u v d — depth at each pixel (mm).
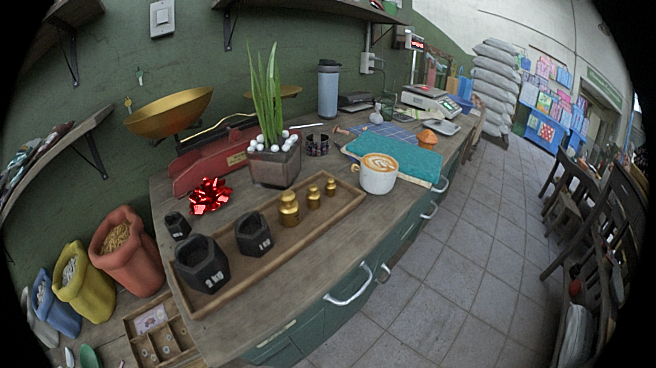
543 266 960
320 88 763
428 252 1288
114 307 327
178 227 324
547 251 1064
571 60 1614
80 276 217
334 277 302
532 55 2887
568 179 1234
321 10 643
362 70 992
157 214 389
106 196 406
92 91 253
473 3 3425
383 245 495
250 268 300
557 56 2063
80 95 221
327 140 574
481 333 741
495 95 2521
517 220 1446
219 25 456
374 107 1026
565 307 399
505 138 2944
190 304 233
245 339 213
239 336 215
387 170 421
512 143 3162
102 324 256
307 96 861
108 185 404
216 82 561
